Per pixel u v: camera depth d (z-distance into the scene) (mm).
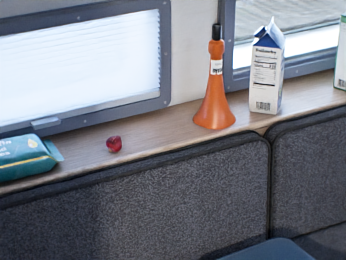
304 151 1766
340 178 1850
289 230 1845
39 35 1613
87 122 1744
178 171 1625
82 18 1629
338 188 1860
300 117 1791
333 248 1937
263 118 1812
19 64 1627
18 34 1587
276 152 1745
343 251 1960
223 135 1725
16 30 1571
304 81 1991
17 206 1486
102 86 1741
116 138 1666
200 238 1712
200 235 1709
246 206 1744
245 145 1694
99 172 1584
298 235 1874
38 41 1617
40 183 1551
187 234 1690
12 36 1583
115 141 1662
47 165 1580
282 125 1757
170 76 1798
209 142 1692
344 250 1960
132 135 1741
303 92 1935
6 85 1629
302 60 2004
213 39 1708
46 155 1574
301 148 1759
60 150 1683
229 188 1700
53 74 1674
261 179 1741
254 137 1705
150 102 1802
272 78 1785
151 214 1625
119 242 1612
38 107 1682
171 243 1679
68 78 1690
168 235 1667
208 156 1655
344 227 1932
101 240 1589
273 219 1821
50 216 1513
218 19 1829
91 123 1750
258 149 1708
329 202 1866
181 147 1667
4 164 1542
